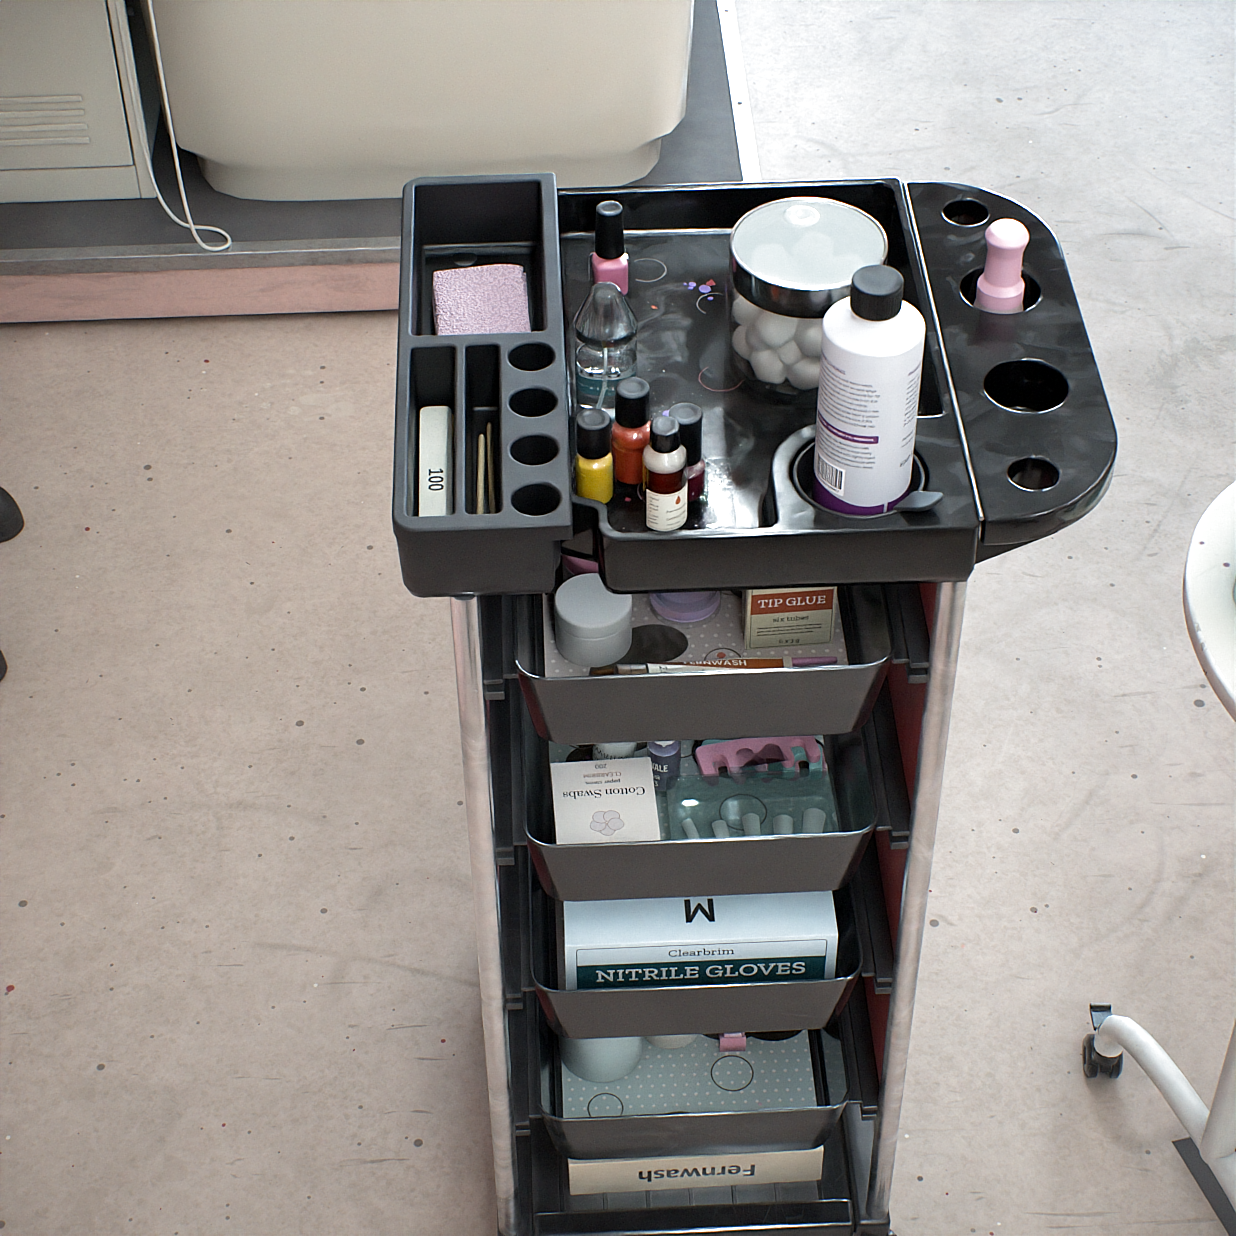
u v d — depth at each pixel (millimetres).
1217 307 3087
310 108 2945
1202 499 2821
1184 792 2493
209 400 2966
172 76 2937
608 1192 2058
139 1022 2293
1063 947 2349
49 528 2799
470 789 1629
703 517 1538
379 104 2945
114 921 2381
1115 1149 2184
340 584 2727
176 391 2979
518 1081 1941
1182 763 2522
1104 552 2756
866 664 1663
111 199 3083
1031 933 2362
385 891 2406
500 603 1618
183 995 2316
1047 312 1631
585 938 1806
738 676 1581
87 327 3074
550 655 1697
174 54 2909
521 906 1866
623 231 1668
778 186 1743
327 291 3050
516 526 1461
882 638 1623
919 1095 2227
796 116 3414
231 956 2349
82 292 3033
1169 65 3504
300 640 2663
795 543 1479
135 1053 2268
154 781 2514
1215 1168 2017
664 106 2999
